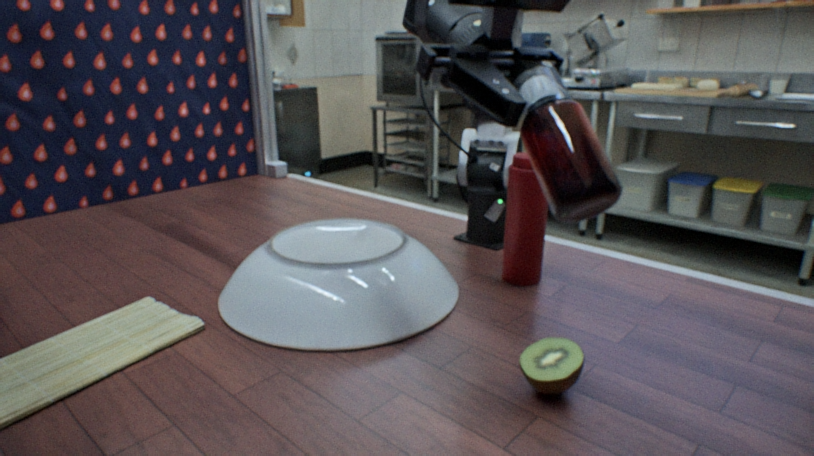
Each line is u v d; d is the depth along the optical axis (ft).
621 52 12.053
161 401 1.672
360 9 17.023
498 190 2.883
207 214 3.573
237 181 4.459
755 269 9.632
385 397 1.678
